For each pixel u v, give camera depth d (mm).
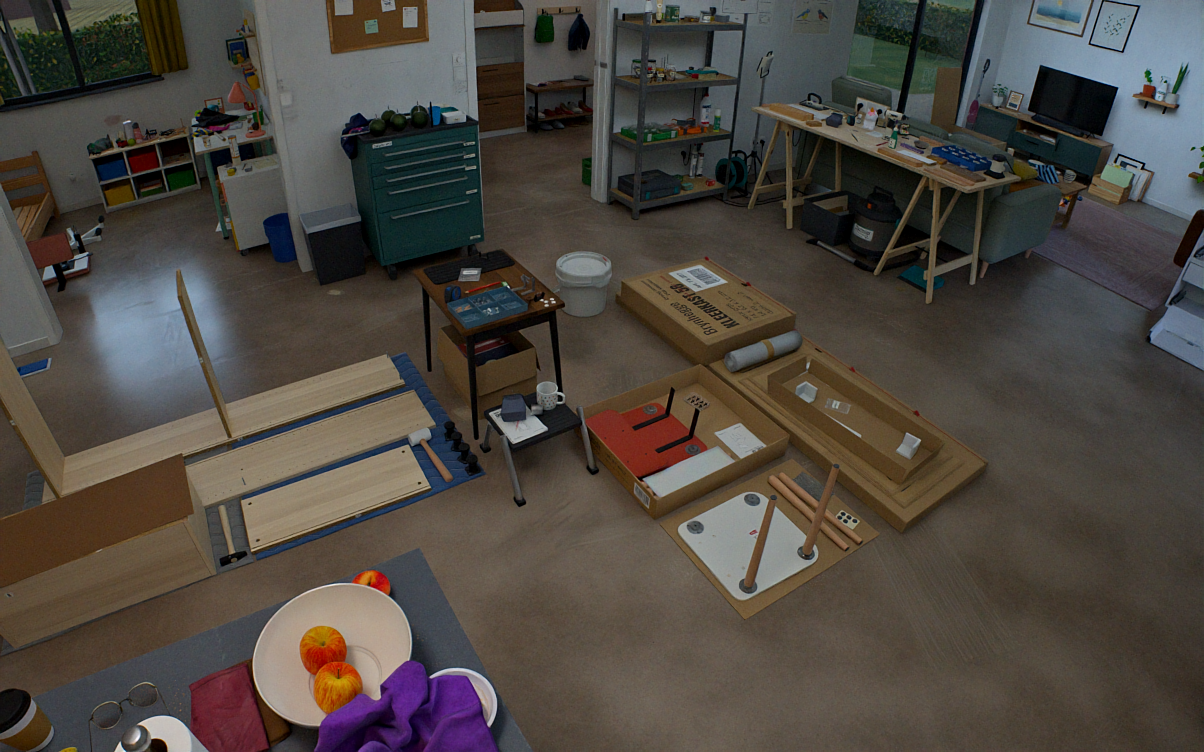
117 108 4879
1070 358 3501
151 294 3785
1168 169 5903
